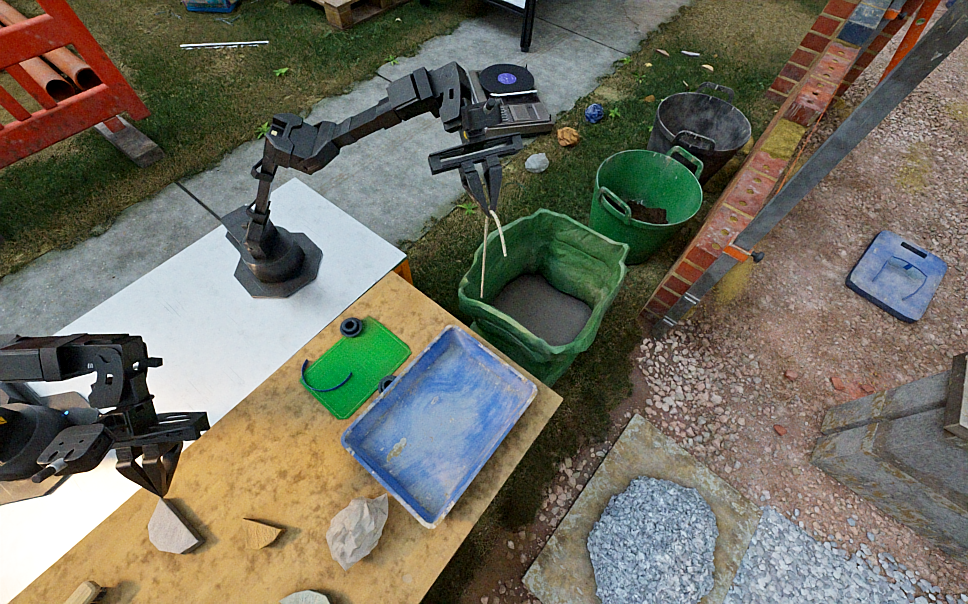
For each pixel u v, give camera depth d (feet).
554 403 2.580
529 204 5.806
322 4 7.965
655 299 4.548
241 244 3.067
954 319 5.029
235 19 8.195
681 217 4.967
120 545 2.105
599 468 3.940
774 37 8.636
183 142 6.225
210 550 2.107
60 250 5.116
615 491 3.837
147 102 6.692
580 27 8.598
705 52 8.161
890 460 3.384
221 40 7.810
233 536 2.143
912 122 7.213
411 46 7.966
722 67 7.884
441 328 2.833
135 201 5.590
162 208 5.541
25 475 2.367
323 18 8.388
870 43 5.980
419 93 1.906
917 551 3.705
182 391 2.734
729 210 3.959
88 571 2.043
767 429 4.230
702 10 9.167
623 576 3.182
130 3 8.396
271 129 2.224
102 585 2.016
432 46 7.982
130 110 5.960
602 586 3.339
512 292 4.514
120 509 2.190
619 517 3.498
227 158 6.110
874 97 2.151
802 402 4.414
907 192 6.238
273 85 7.084
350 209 5.656
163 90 6.893
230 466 2.321
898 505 3.681
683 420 4.276
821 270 5.381
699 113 5.899
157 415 1.779
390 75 7.405
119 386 1.577
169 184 5.782
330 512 2.217
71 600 1.879
